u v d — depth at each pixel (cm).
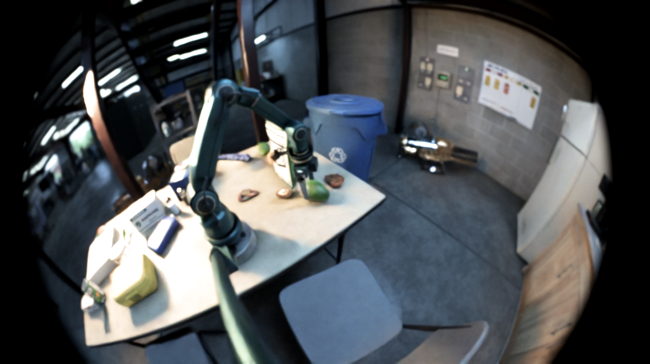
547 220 46.1
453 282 85.8
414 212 144.5
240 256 39.3
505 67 89.6
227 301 13.1
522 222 90.6
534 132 88.3
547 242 43.9
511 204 129.5
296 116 387.6
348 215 54.0
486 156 173.4
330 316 50.1
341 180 66.5
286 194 60.2
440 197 156.5
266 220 53.6
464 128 190.5
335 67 346.6
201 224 32.6
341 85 362.3
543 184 65.5
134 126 306.8
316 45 322.6
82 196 185.4
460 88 165.3
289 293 57.1
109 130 50.7
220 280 17.1
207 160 28.0
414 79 223.0
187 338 35.0
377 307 51.3
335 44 308.2
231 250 39.0
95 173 321.6
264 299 92.4
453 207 143.2
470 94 157.7
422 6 130.0
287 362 59.5
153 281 29.5
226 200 61.7
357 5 219.7
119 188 202.2
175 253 41.3
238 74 823.7
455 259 99.9
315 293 57.2
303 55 408.0
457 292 78.8
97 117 37.5
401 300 85.8
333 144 136.6
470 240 109.5
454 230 121.6
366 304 52.8
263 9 423.8
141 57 87.5
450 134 215.6
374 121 125.6
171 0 53.6
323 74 377.5
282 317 83.2
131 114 287.1
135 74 651.2
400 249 116.8
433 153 183.9
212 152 28.1
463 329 18.5
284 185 67.5
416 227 131.1
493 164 166.2
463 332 17.5
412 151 198.1
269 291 97.2
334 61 338.9
